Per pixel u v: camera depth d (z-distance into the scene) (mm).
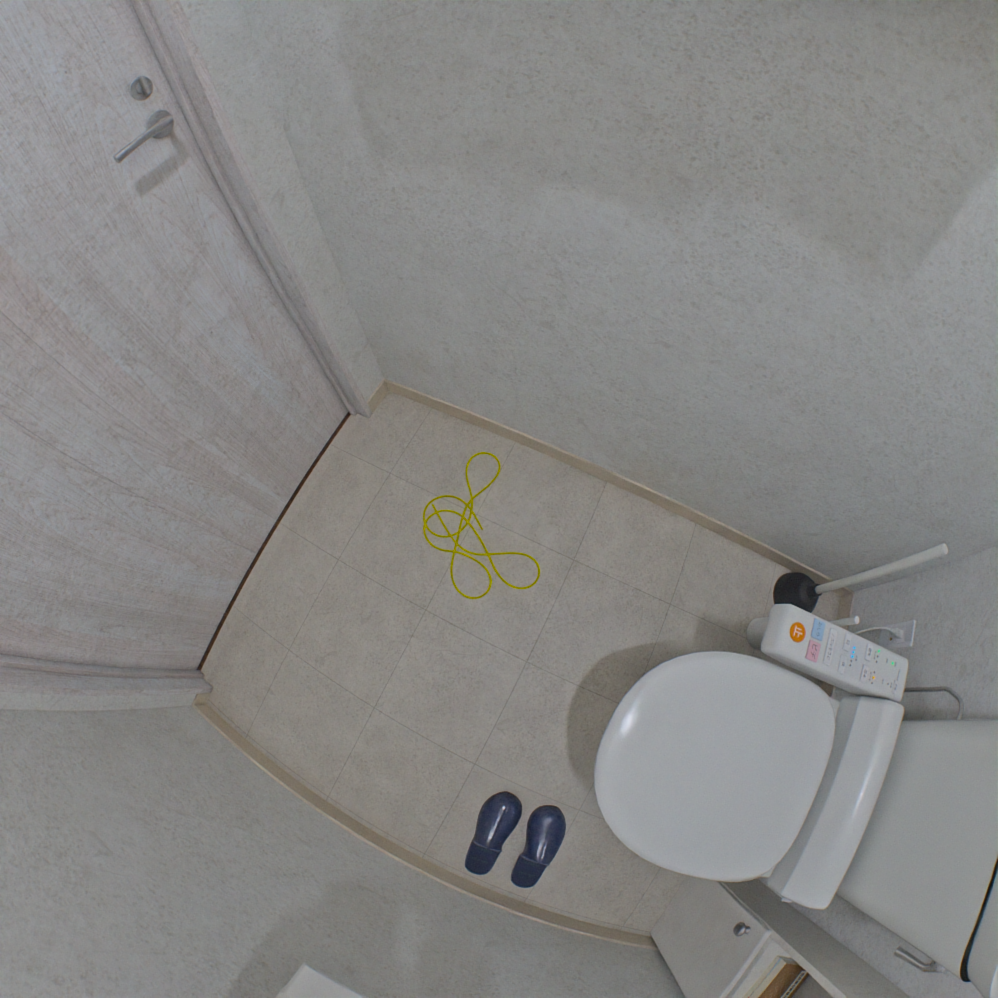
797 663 510
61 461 431
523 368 872
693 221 404
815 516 769
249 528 1008
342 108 416
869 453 535
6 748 252
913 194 195
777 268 393
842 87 157
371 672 966
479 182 489
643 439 887
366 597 1038
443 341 913
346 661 976
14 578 368
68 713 452
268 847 546
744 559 1039
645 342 637
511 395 993
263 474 985
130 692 630
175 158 373
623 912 695
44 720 377
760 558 1037
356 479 1166
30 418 348
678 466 907
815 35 129
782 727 484
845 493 651
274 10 241
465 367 973
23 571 387
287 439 1023
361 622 1014
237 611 1026
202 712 862
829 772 460
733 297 470
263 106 403
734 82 221
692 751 485
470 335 849
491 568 1059
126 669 671
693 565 1041
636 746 497
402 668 969
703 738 491
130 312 461
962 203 158
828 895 311
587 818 813
